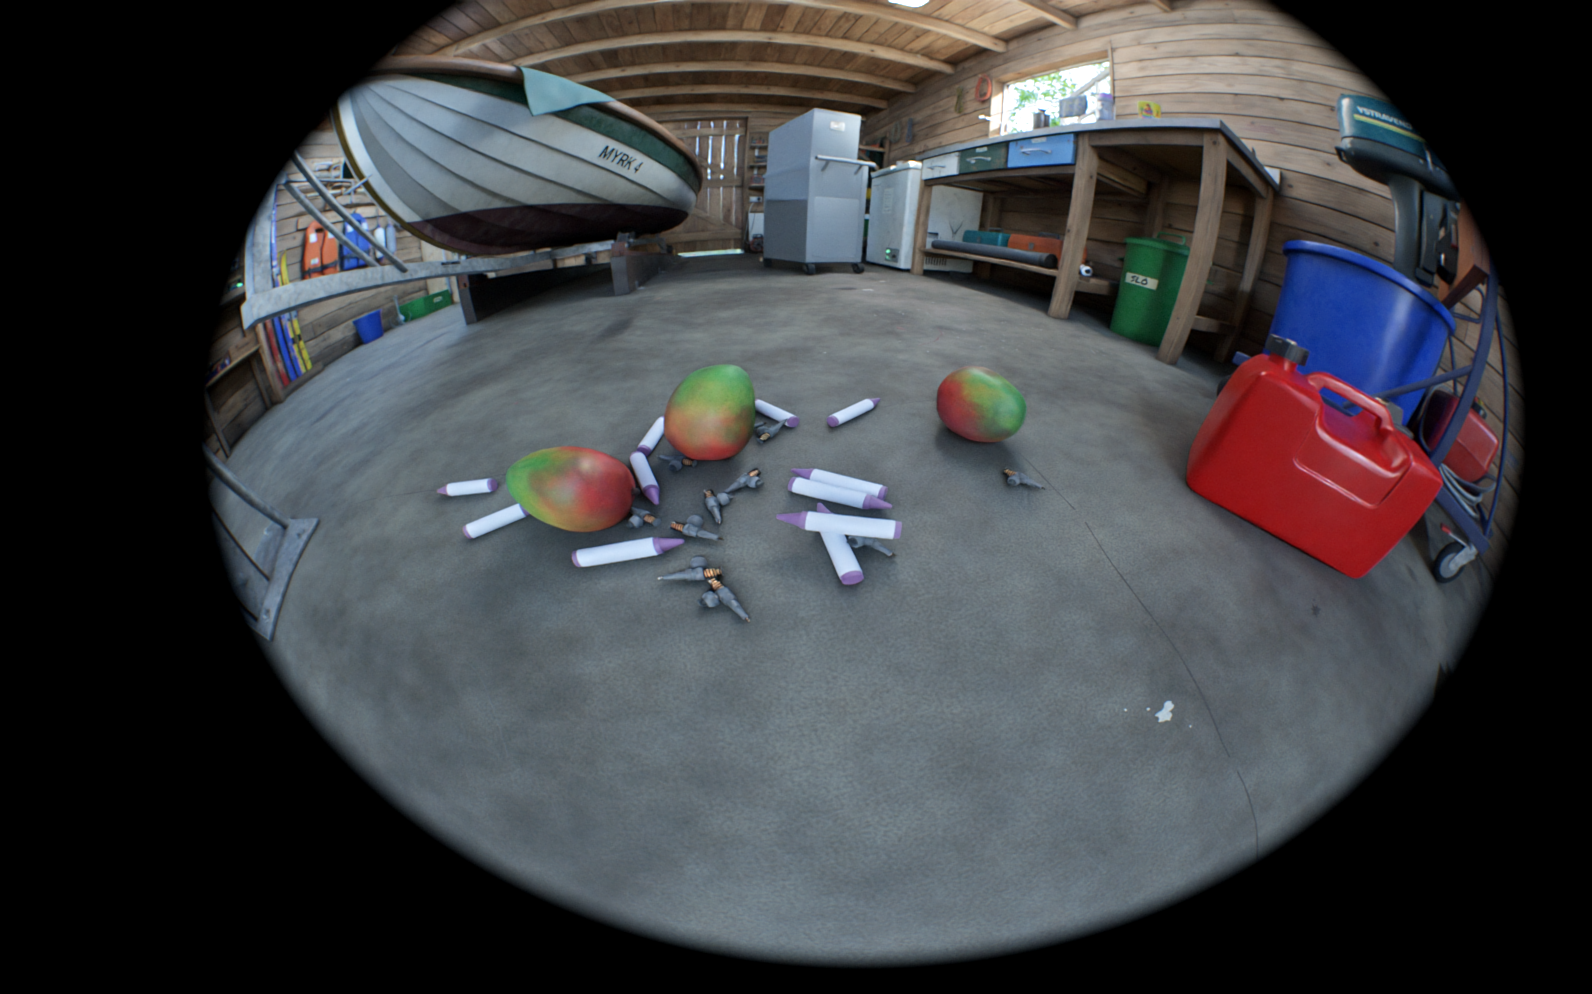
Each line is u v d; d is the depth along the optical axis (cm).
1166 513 33.9
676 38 105.3
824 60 177.0
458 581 19.4
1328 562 21.8
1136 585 25.6
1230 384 35.8
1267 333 88.3
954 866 6.3
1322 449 22.3
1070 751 13.4
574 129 59.6
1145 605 23.6
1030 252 134.9
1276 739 7.5
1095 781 10.7
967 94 178.1
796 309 107.2
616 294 138.9
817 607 24.5
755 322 92.2
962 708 17.4
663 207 159.7
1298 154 40.2
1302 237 59.8
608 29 72.0
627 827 6.6
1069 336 102.1
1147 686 16.8
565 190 82.0
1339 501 20.7
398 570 17.2
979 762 13.6
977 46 132.7
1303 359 26.1
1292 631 16.7
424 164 26.9
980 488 37.7
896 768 13.5
